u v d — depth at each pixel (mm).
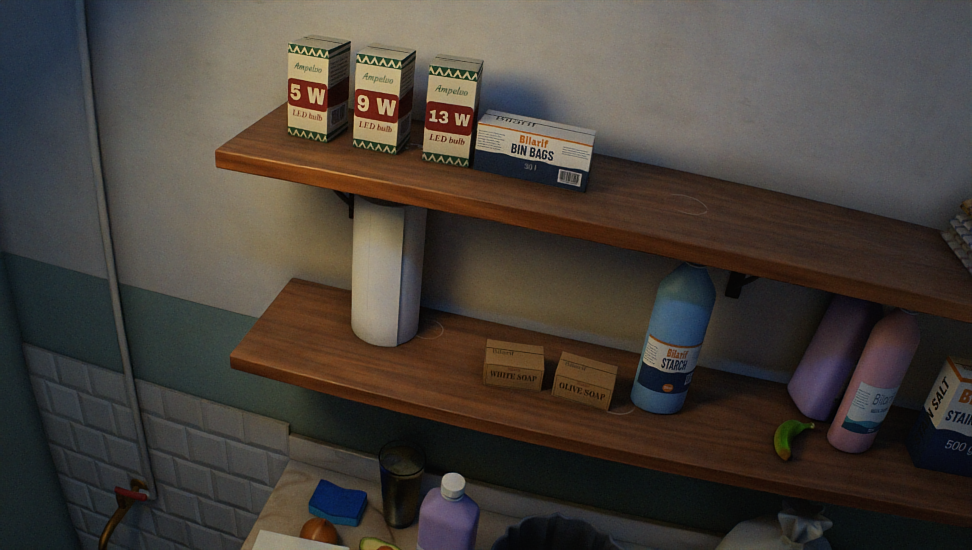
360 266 1015
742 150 952
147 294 1288
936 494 898
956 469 932
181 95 1088
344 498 1280
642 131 970
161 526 1601
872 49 853
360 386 976
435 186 826
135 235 1233
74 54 1093
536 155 856
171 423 1421
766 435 980
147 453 1469
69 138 1170
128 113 1122
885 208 941
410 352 1057
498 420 951
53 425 1527
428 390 987
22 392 1452
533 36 943
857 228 888
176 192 1172
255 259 1200
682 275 908
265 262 1198
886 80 866
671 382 968
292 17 996
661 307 929
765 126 930
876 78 868
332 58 862
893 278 770
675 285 911
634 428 967
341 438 1344
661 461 923
